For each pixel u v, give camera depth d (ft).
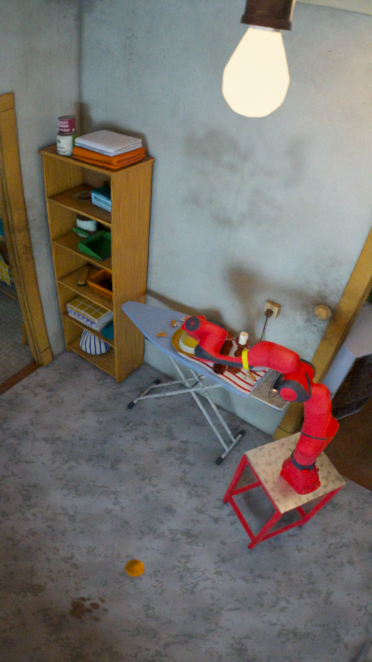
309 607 6.973
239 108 1.172
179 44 5.445
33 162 7.177
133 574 7.235
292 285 7.039
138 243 8.082
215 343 5.742
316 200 5.876
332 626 6.685
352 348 8.272
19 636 6.036
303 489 6.411
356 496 8.832
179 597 6.997
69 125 6.526
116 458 9.048
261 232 6.772
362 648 6.342
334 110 4.910
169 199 7.461
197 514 8.287
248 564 7.583
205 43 5.233
